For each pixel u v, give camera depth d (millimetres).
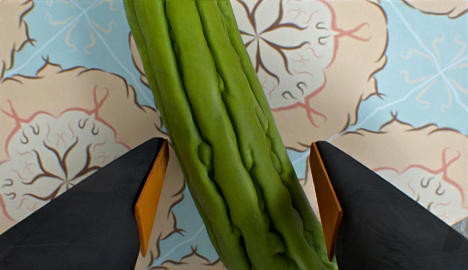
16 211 155
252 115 115
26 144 153
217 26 116
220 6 122
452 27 140
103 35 148
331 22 143
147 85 149
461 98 143
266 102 125
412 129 145
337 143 147
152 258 155
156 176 114
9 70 151
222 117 112
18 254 76
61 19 148
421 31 141
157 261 155
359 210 93
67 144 152
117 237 86
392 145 146
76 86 150
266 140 117
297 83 146
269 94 146
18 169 154
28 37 150
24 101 152
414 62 142
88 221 87
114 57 148
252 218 111
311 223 120
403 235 84
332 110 146
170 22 113
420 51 142
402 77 143
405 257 77
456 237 84
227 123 112
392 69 143
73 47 149
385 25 142
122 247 86
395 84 144
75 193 97
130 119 150
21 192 155
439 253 78
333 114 146
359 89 145
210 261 154
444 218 147
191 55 111
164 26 113
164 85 116
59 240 80
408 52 142
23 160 154
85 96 150
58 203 93
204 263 154
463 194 146
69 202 94
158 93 122
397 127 145
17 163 154
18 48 150
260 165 113
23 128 153
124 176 106
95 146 152
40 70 150
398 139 146
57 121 152
